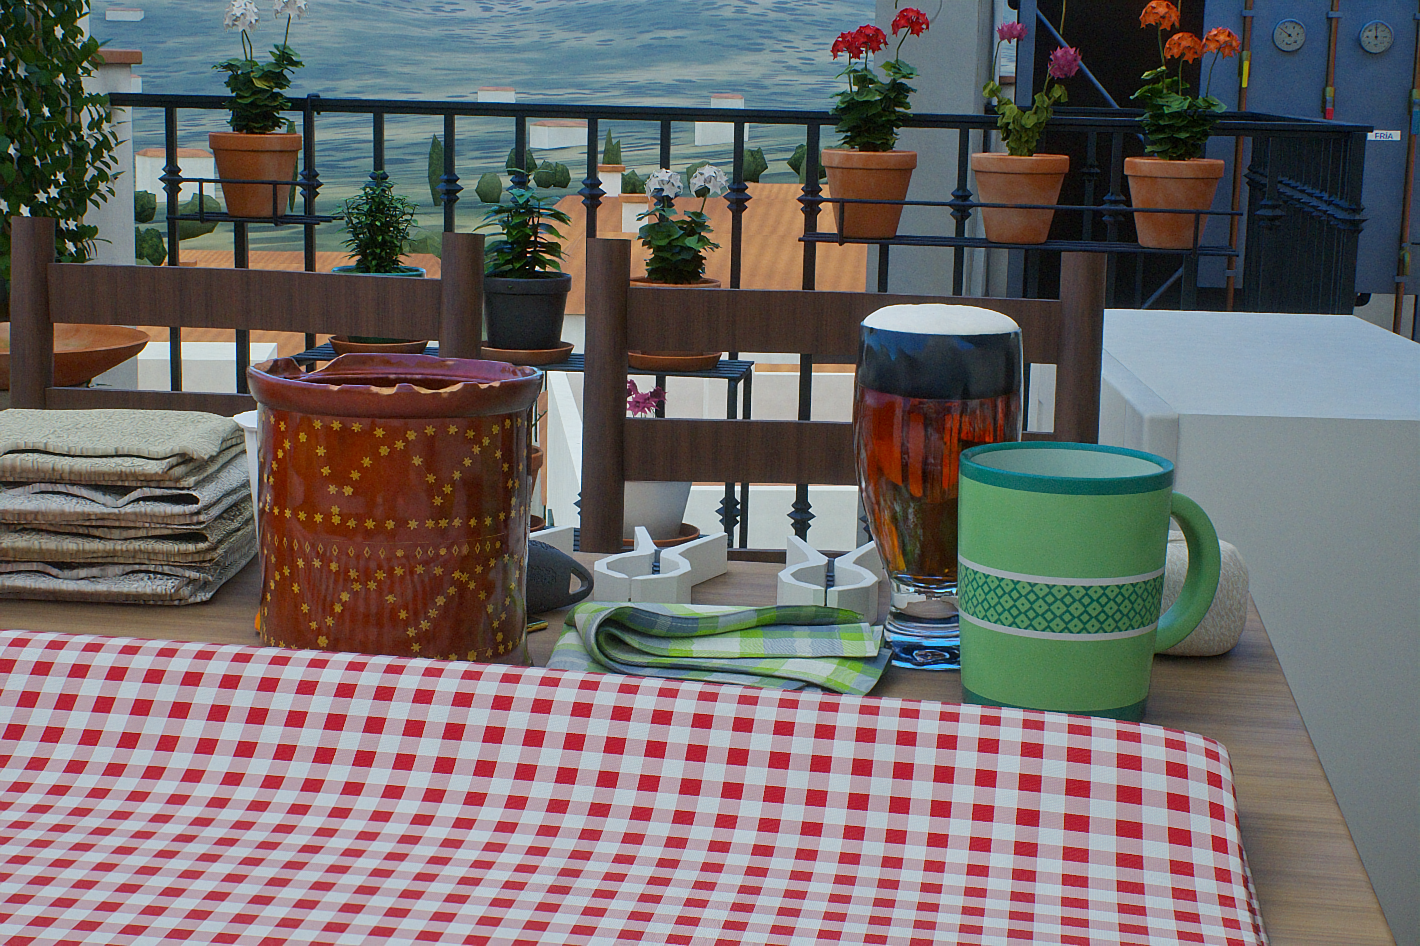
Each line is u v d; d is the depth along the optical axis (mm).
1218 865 707
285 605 904
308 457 885
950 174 4270
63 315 1738
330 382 971
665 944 645
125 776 765
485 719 774
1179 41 3440
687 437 1658
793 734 761
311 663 802
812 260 3684
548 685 787
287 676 796
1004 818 727
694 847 720
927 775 743
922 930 660
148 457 1137
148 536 1133
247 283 1720
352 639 891
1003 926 665
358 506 881
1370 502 1633
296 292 1711
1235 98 5206
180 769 767
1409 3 5109
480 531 900
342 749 770
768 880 697
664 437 1658
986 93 3507
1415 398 1736
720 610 997
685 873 701
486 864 705
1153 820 723
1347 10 5133
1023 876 701
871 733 760
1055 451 948
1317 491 1633
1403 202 5164
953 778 742
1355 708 1662
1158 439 1630
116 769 769
